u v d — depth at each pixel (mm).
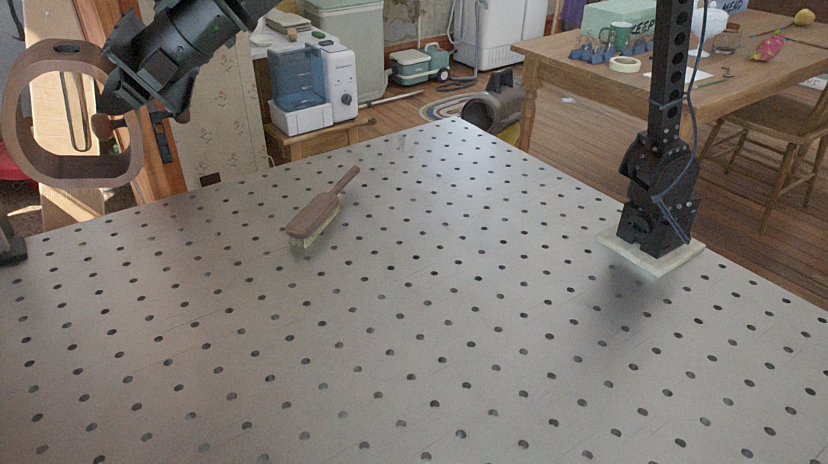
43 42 532
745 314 810
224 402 675
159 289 849
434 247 944
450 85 3893
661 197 809
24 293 840
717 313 811
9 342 756
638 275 884
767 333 778
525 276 880
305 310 812
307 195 1085
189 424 649
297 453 619
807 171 2862
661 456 618
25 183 2718
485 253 930
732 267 902
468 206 1054
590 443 631
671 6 685
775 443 632
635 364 729
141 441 630
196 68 572
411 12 3737
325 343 758
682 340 766
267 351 745
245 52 1783
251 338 765
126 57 517
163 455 616
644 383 703
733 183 2753
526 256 928
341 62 2078
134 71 515
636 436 639
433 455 617
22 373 711
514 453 620
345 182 1062
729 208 2558
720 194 2663
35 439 632
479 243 954
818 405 676
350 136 2290
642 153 842
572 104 3613
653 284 865
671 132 800
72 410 665
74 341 758
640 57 2025
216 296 837
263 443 629
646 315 817
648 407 673
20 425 647
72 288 850
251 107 1885
